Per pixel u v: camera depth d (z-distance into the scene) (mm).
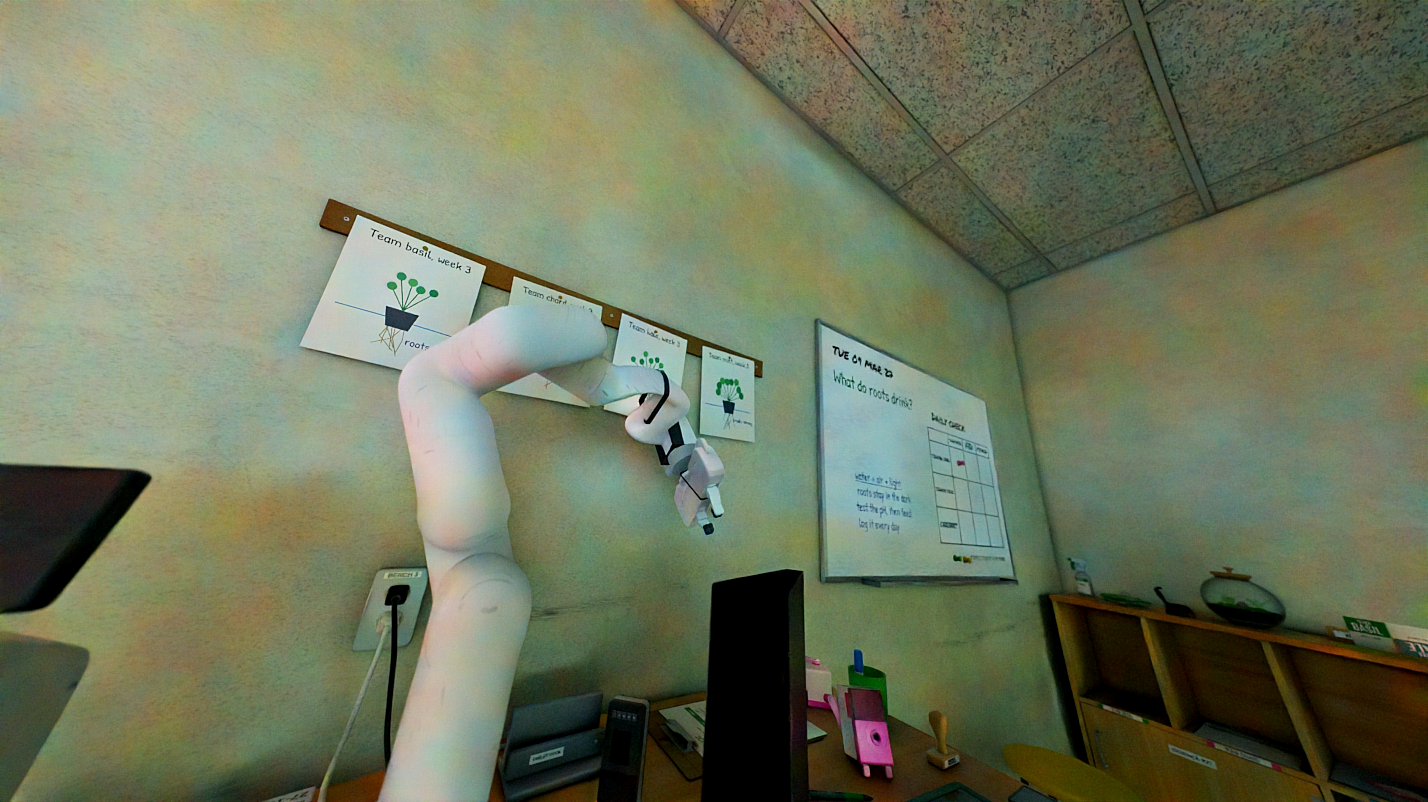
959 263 2610
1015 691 1873
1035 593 2218
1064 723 2063
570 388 645
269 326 703
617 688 896
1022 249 2585
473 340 463
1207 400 2159
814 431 1462
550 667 830
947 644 1656
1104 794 1315
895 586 1398
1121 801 1292
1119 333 2469
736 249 1417
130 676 573
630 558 969
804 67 1654
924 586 1653
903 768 727
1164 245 2412
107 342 616
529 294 945
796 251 1624
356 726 669
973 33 1537
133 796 561
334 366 736
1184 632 2057
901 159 2016
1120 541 2288
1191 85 1702
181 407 636
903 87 1709
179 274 665
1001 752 1702
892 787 672
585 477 945
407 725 393
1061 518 2495
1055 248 2567
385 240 808
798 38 1565
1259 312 2103
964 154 1981
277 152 761
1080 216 2323
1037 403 2708
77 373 598
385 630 632
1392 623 1726
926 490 1793
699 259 1304
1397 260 1880
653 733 761
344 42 859
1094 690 2137
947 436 2013
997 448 2357
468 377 491
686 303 1234
